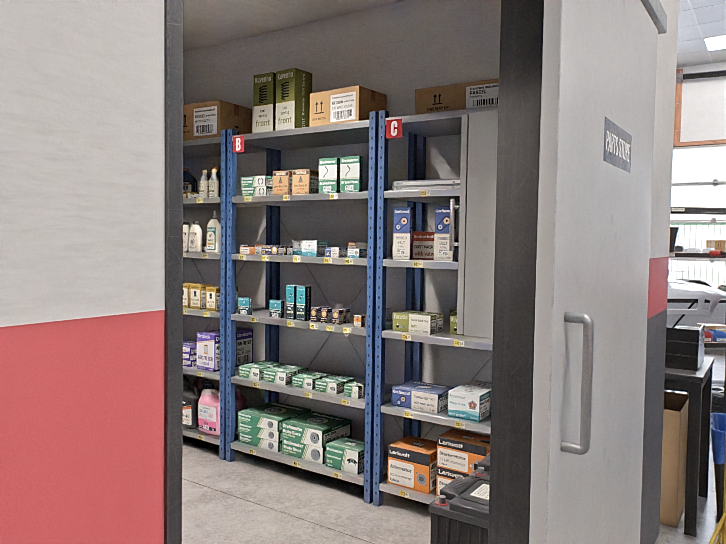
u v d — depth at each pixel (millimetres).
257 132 3733
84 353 464
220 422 3804
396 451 3139
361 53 3676
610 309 1692
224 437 3798
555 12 1241
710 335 7719
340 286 3813
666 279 2843
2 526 419
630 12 1755
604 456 1696
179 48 520
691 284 6225
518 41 1354
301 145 3807
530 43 1339
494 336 1405
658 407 2784
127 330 493
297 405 4034
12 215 417
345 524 2972
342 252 3339
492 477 1418
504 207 1383
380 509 3142
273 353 4079
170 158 517
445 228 2948
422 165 3423
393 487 3121
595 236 1525
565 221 1309
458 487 1694
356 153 3717
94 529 476
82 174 457
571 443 1334
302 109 3617
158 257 515
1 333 414
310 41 3886
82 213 458
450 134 3336
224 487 3391
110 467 486
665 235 2769
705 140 9170
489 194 1530
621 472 1895
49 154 436
